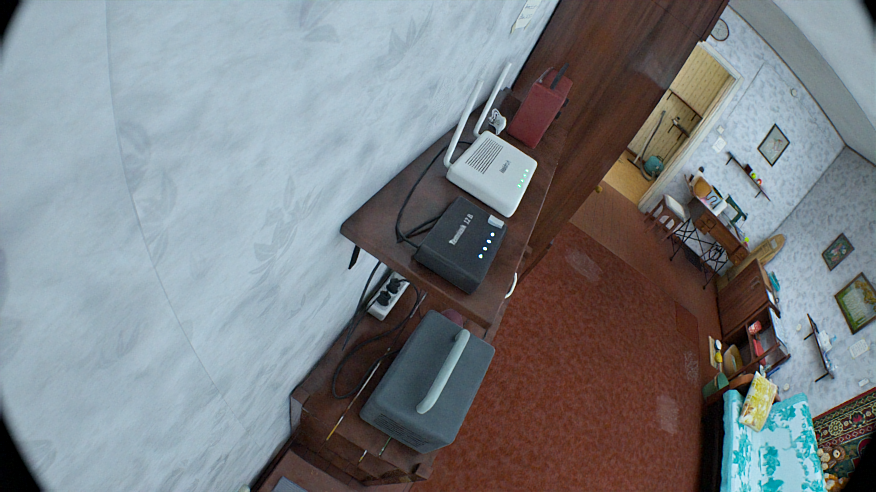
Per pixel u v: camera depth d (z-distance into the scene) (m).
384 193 0.506
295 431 1.039
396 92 0.352
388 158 0.463
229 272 0.247
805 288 2.166
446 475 1.373
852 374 1.203
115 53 0.073
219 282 0.239
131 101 0.094
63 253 0.085
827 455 1.032
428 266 0.442
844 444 0.989
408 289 1.094
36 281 0.072
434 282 0.437
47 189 0.068
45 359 0.081
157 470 0.229
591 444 1.702
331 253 0.475
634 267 3.057
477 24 0.432
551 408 1.802
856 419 0.999
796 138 2.402
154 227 0.144
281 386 0.619
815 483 0.953
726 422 1.677
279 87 0.186
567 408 1.832
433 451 0.783
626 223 3.543
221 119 0.156
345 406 0.787
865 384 1.060
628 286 2.818
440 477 1.358
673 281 3.212
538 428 1.690
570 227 3.033
